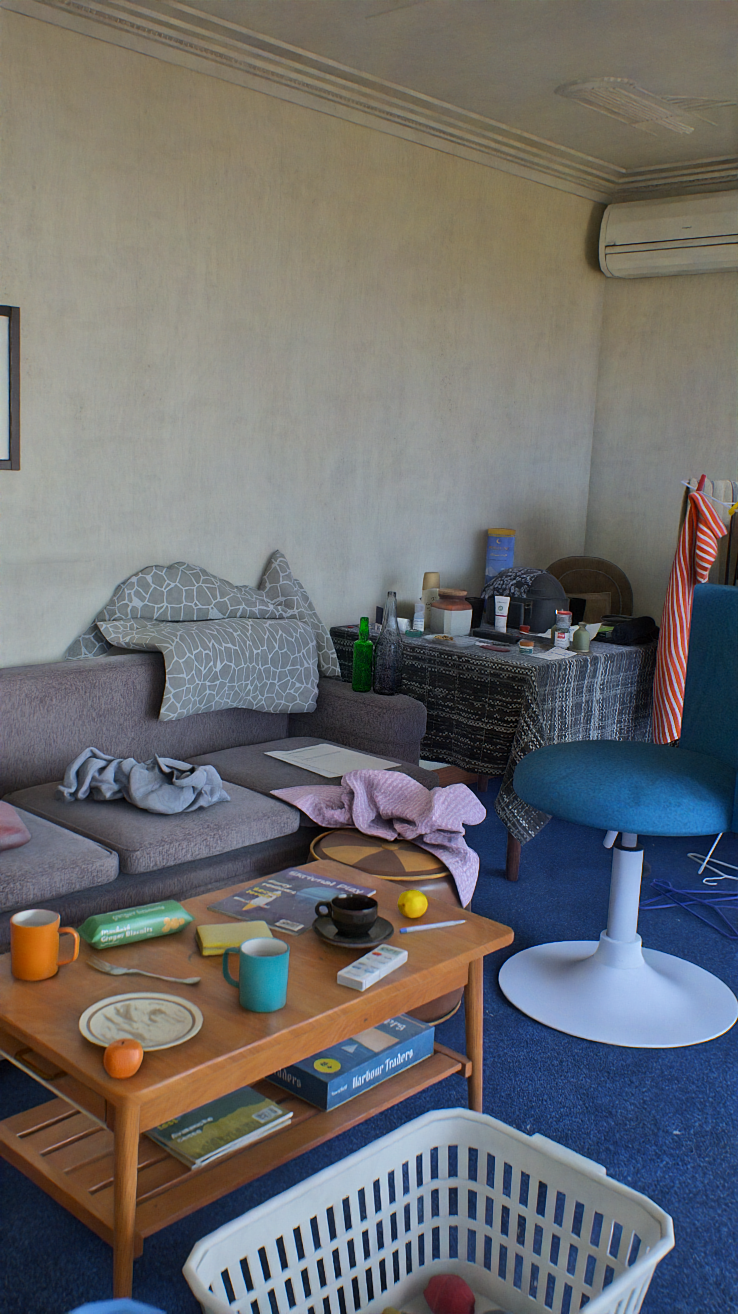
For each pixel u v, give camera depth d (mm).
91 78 3211
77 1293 1880
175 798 2809
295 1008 1923
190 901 2347
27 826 2707
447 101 3960
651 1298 1931
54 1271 1927
